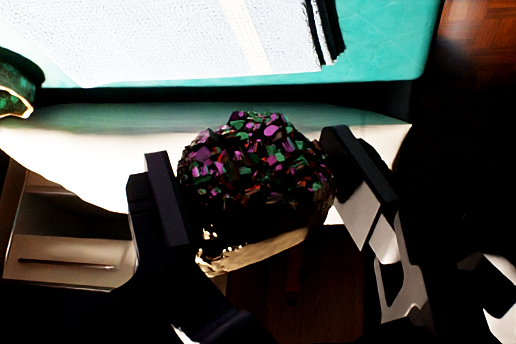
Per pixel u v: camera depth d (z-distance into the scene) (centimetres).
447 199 325.8
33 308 806.7
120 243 135.4
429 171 276.3
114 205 93.9
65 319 10.0
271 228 13.7
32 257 140.4
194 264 11.3
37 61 65.1
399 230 12.9
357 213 14.8
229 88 67.4
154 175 13.3
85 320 9.9
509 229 13.1
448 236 13.4
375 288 720.6
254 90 67.3
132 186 13.5
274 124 14.7
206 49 54.8
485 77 175.5
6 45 61.9
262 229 13.7
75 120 72.0
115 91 71.7
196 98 71.3
